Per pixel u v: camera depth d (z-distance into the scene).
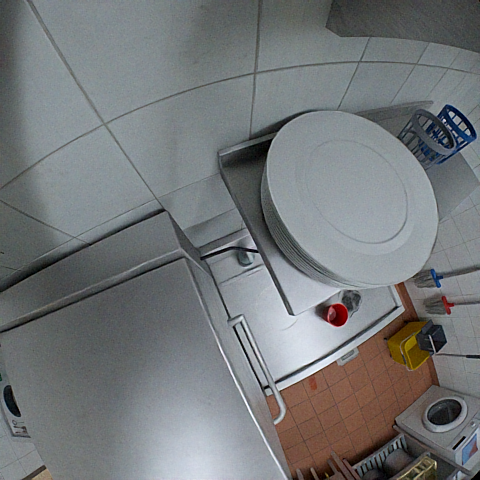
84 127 0.198
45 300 0.362
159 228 0.402
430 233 0.245
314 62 0.233
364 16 0.127
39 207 0.263
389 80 0.302
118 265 0.382
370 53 0.231
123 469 0.277
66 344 0.369
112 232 0.438
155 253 0.387
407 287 1.612
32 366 0.348
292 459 1.286
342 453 1.257
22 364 0.347
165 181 0.366
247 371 0.595
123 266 0.381
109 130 0.222
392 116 0.417
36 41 0.094
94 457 0.282
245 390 0.365
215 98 0.246
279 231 0.283
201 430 0.315
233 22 0.156
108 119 0.206
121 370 0.355
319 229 0.262
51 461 0.262
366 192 0.281
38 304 0.359
